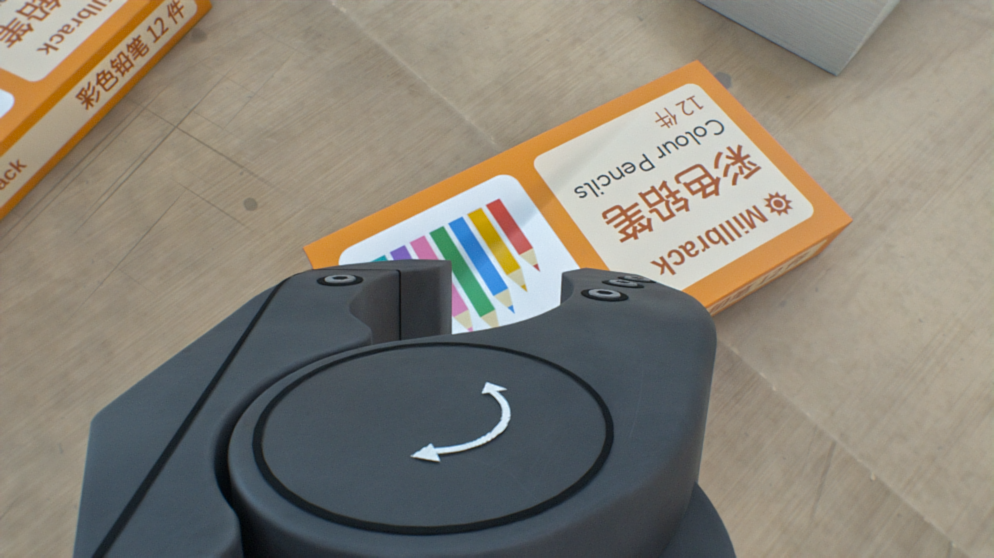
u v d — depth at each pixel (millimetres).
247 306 96
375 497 52
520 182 253
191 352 80
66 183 289
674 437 63
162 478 54
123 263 270
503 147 295
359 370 76
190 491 53
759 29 323
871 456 231
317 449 59
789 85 310
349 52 323
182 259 271
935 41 322
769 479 228
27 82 279
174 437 60
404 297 127
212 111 307
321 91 312
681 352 83
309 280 111
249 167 292
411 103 308
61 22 296
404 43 326
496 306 229
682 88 274
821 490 226
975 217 276
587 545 52
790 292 261
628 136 263
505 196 250
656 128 264
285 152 295
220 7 339
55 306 261
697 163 256
